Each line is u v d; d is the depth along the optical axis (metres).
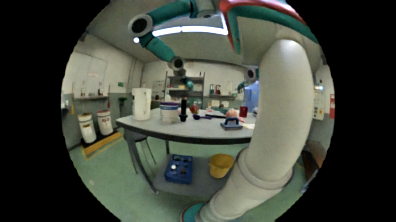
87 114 0.400
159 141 1.530
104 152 0.526
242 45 0.062
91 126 0.456
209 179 0.591
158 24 0.122
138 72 2.285
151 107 2.617
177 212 0.222
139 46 1.336
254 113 0.630
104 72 0.847
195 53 2.070
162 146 1.370
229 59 2.174
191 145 1.564
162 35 1.148
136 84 2.324
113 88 1.299
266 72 0.060
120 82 1.529
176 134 0.265
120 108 1.636
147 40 0.147
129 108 2.088
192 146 1.528
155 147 1.283
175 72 0.292
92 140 0.402
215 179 0.587
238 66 2.432
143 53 1.755
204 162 0.876
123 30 0.533
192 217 0.153
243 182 0.055
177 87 2.168
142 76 2.530
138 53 1.672
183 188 0.458
